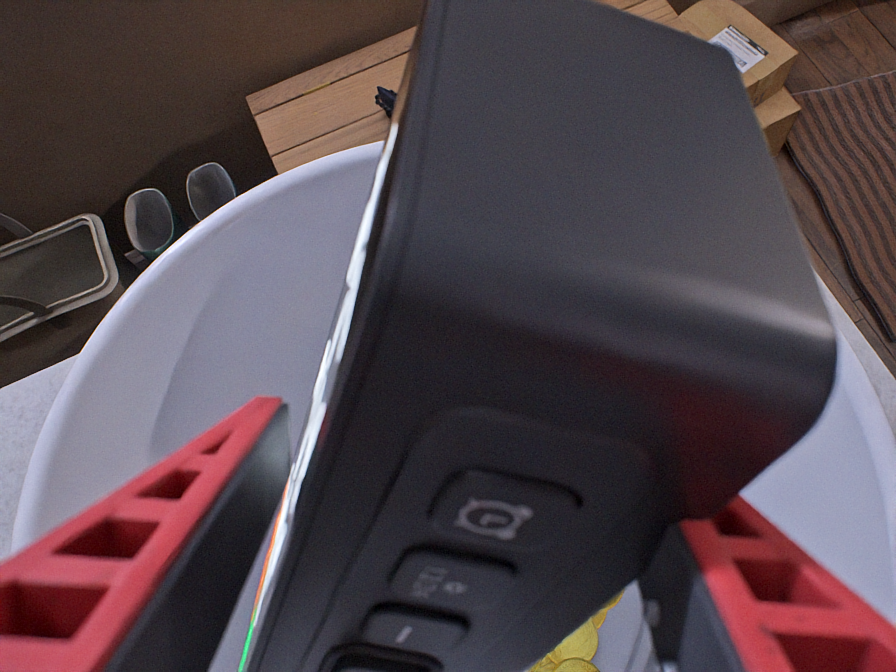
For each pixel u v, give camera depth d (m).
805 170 1.659
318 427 0.093
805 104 1.723
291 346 0.400
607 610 0.569
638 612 0.569
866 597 0.249
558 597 0.098
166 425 0.340
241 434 0.096
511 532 0.082
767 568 0.076
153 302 0.299
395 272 0.060
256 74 1.325
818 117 1.710
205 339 0.340
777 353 0.066
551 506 0.078
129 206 1.378
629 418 0.069
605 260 0.065
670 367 0.065
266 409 0.104
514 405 0.068
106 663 0.058
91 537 0.075
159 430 0.336
